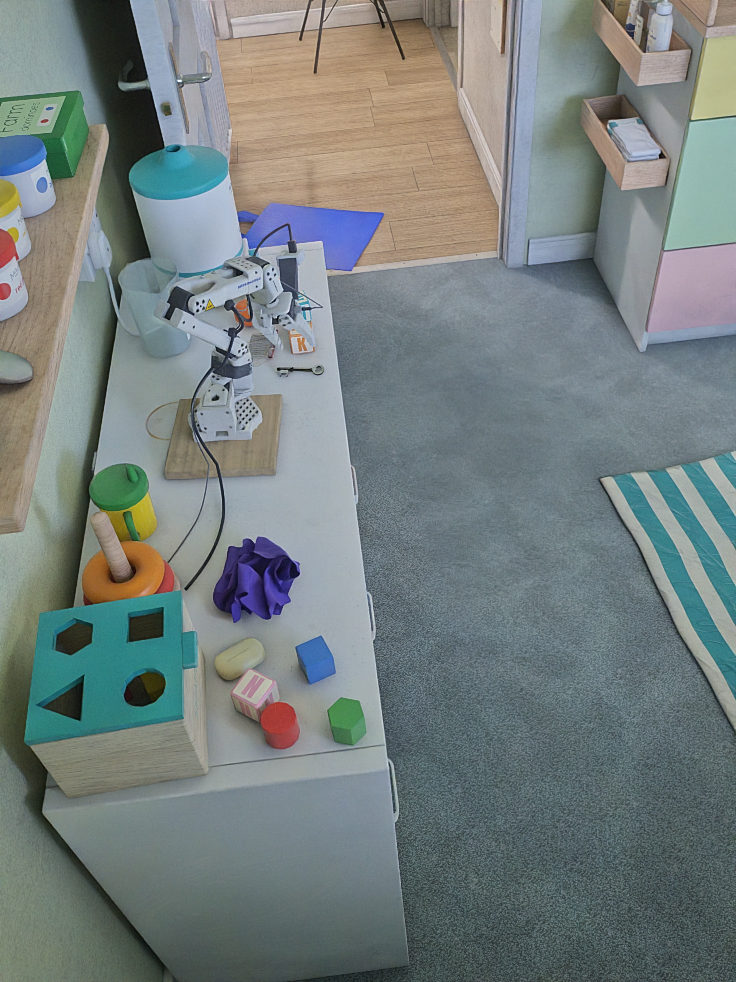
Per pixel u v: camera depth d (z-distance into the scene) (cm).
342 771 96.9
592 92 253.5
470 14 334.7
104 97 178.8
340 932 134.8
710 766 171.8
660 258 234.6
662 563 204.4
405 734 180.7
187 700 91.7
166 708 88.3
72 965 105.7
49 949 99.4
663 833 163.7
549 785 171.4
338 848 111.2
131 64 166.5
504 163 271.2
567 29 240.2
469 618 198.9
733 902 154.8
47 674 91.9
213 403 126.5
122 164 188.3
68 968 104.3
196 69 211.5
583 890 157.8
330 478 127.4
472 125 347.6
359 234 310.1
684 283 239.9
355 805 102.5
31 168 91.1
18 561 103.9
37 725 87.9
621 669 187.6
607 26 219.5
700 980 146.9
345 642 108.2
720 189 220.3
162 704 88.6
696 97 202.5
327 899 124.0
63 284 85.5
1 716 94.0
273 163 352.9
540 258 290.4
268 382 143.1
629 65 208.1
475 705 184.1
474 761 175.7
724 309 247.8
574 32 241.0
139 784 96.7
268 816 102.3
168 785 97.1
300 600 113.0
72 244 90.5
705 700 181.4
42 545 112.5
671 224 226.1
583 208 280.3
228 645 109.0
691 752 174.0
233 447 130.5
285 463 130.1
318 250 168.9
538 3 233.3
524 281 286.4
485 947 152.5
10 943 89.7
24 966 92.3
